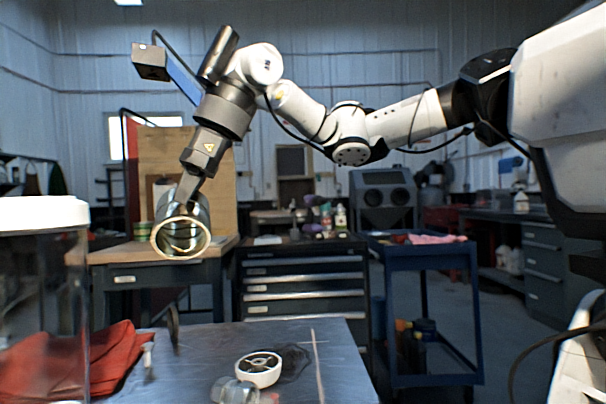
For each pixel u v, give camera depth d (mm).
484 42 5707
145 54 535
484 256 4640
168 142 2188
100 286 1660
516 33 5726
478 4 5694
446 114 662
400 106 703
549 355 2376
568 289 2584
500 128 636
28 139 4840
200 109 558
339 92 5619
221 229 2065
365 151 706
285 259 1651
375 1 5625
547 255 2747
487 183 4506
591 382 520
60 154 5410
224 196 2206
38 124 5037
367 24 5624
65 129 5447
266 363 464
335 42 5598
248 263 1629
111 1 5457
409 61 5649
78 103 5454
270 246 1661
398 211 5071
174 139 2189
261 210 5589
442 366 1954
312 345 545
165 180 2172
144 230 2033
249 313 1660
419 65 5668
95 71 5456
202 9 5501
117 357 514
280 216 5021
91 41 5452
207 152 544
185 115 5500
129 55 5445
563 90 451
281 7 5561
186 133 2192
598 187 437
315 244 1670
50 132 5260
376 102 5643
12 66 4677
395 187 5010
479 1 5694
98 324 1662
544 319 2871
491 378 2100
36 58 5075
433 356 2068
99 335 589
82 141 5463
